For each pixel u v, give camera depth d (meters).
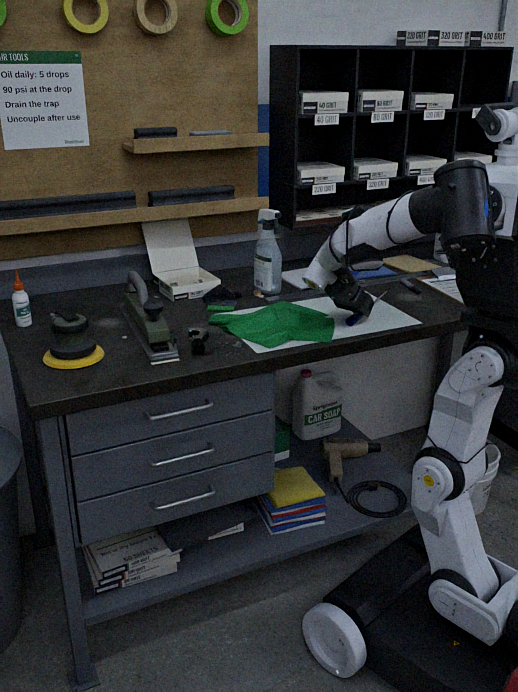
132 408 1.598
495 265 1.379
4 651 1.957
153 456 1.673
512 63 2.627
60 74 1.916
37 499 2.306
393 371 2.939
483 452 1.712
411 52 2.209
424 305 2.035
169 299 2.073
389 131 2.383
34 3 1.826
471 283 1.441
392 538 2.419
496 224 1.321
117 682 1.863
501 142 1.409
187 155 2.165
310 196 2.434
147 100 2.049
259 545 2.055
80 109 1.973
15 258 2.045
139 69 2.006
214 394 1.687
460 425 1.629
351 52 2.144
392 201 1.363
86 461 1.595
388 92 2.222
